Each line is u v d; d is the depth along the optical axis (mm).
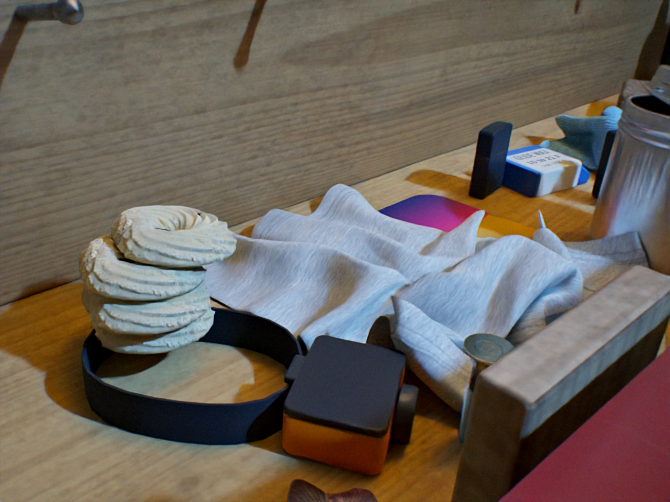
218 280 417
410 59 558
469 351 275
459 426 298
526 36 666
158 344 316
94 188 402
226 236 330
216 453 291
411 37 548
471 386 285
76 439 297
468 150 656
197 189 456
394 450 295
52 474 279
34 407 315
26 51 347
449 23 575
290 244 400
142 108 405
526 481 99
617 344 141
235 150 466
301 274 390
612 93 853
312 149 518
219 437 293
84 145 388
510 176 565
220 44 426
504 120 697
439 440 301
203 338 362
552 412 128
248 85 453
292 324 375
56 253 401
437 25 565
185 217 343
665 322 162
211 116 441
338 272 380
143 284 305
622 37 813
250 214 498
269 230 453
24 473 279
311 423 278
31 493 270
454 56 598
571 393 131
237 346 360
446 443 300
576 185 580
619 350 143
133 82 394
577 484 97
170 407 288
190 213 348
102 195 408
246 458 289
